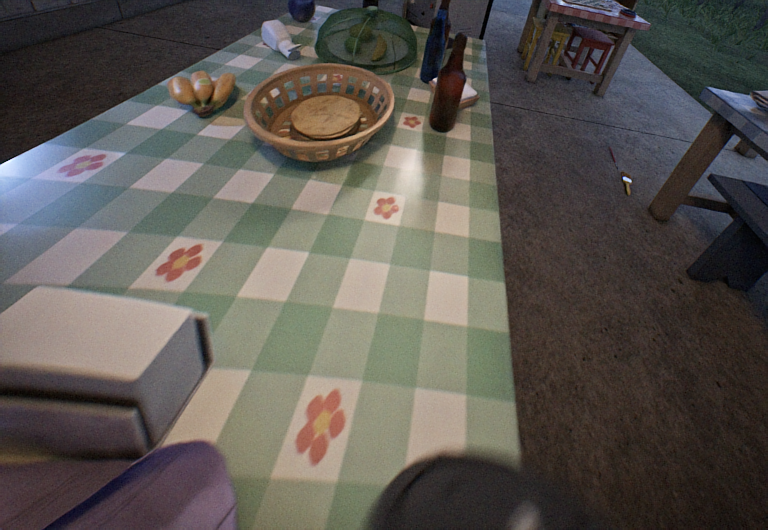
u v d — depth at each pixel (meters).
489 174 0.671
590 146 2.039
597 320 1.140
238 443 0.316
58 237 0.432
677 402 1.005
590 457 0.866
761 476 0.930
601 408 0.947
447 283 0.465
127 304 0.292
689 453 0.923
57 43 1.870
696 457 0.920
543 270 1.252
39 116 1.427
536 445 0.858
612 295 1.229
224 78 0.684
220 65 0.811
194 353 0.317
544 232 1.402
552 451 0.857
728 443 0.963
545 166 1.780
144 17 2.298
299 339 0.382
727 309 1.293
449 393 0.368
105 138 0.567
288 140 0.535
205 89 0.642
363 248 0.484
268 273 0.432
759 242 1.242
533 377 0.967
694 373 1.079
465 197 0.605
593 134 2.169
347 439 0.328
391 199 0.568
